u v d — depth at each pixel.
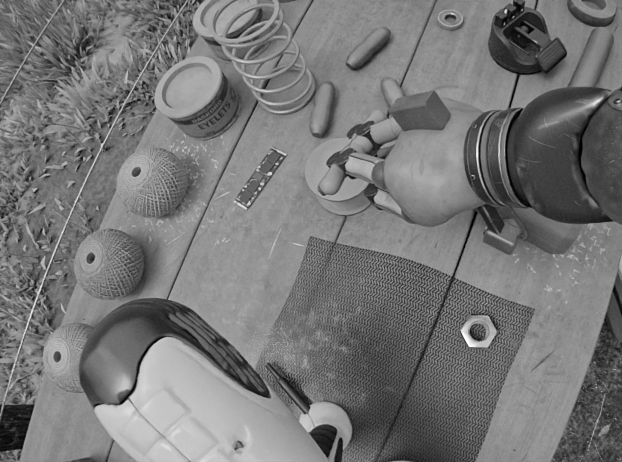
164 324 0.229
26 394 1.549
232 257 0.500
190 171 0.534
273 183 0.500
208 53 0.559
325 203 0.475
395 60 0.484
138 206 0.486
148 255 0.532
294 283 0.475
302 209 0.486
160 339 0.222
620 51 0.409
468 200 0.256
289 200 0.492
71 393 0.536
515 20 0.405
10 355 1.540
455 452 0.407
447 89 0.462
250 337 0.481
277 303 0.477
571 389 0.386
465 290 0.427
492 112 0.230
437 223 0.284
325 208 0.475
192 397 0.213
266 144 0.511
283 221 0.490
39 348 1.587
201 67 0.485
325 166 0.436
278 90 0.460
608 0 0.401
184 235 0.522
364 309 0.452
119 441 0.220
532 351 0.402
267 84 0.530
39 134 1.733
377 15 0.500
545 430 0.388
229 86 0.495
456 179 0.248
